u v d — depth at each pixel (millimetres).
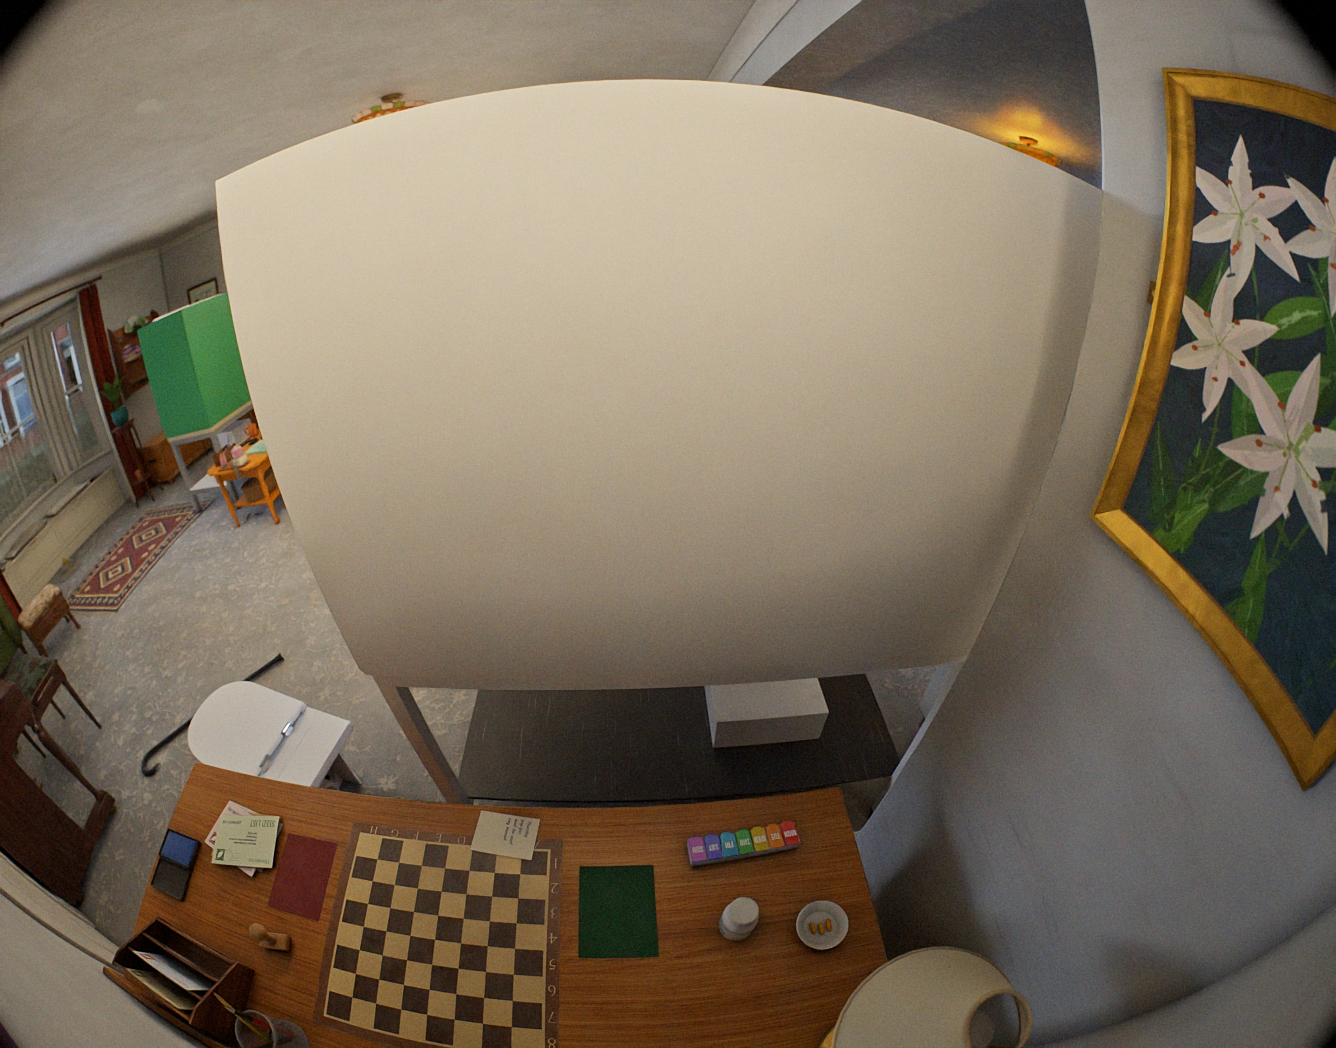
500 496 715
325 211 456
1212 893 216
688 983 578
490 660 908
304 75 1145
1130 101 235
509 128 434
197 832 649
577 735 1532
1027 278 541
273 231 455
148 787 1294
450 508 721
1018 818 592
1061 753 524
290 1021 419
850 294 571
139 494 3471
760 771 1425
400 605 823
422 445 660
